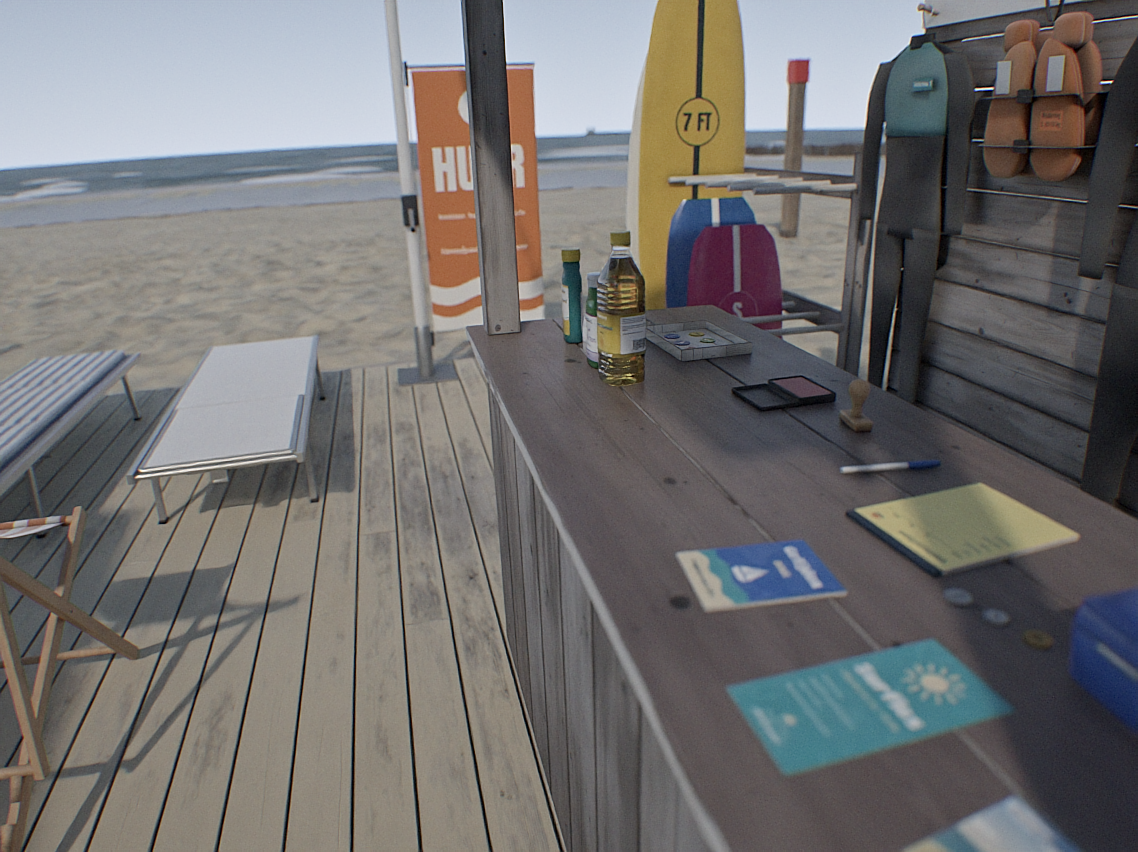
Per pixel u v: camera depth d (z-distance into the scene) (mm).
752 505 934
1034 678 620
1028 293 2145
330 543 2787
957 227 2306
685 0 3269
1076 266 1972
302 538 2828
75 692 2034
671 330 1725
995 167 2101
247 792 1706
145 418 4157
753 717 595
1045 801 503
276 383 3610
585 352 1601
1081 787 511
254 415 3187
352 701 1991
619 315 1332
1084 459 2021
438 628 2282
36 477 3439
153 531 2912
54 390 3499
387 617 2343
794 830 495
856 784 528
